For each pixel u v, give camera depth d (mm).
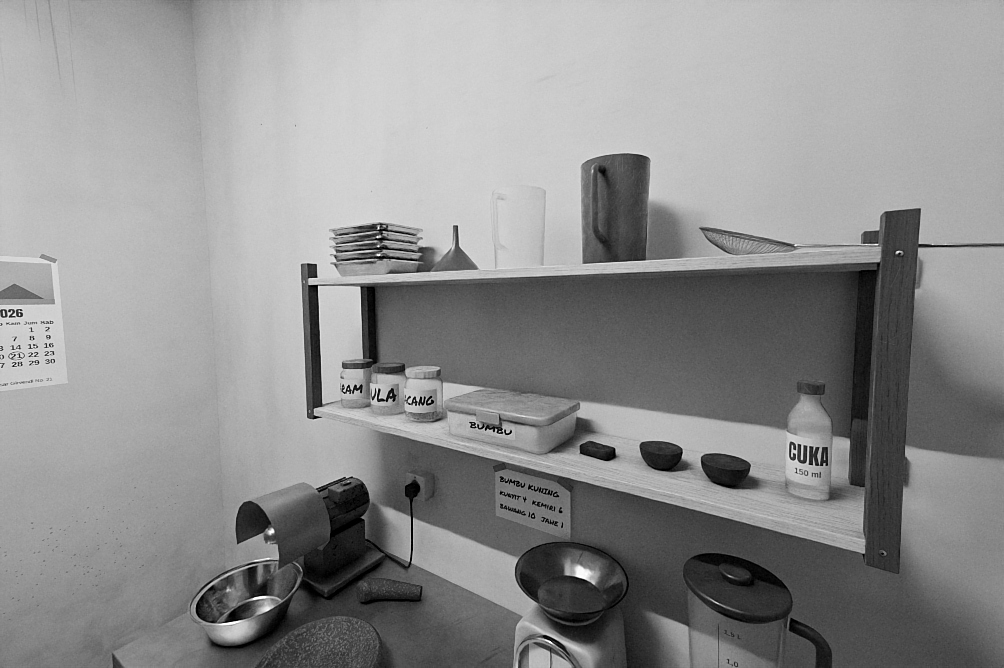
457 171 1125
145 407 1771
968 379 633
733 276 787
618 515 941
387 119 1255
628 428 915
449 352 1182
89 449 1640
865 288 662
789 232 737
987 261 616
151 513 1803
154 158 1767
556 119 960
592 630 832
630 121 871
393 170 1256
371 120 1293
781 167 738
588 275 732
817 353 727
